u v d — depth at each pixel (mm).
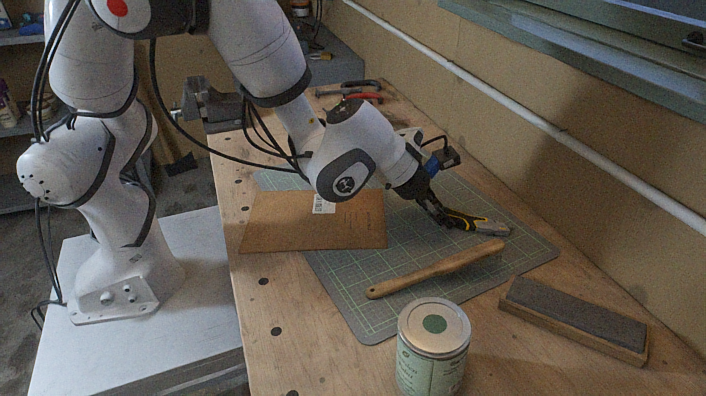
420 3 1299
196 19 571
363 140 748
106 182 736
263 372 668
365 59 1836
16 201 2371
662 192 695
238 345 832
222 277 976
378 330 726
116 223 800
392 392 641
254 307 771
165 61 2582
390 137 772
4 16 1990
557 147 892
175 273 942
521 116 946
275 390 644
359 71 1863
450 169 1134
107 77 647
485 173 1124
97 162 712
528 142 973
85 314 881
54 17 586
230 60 622
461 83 1180
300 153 830
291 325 739
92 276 860
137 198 816
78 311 890
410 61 1442
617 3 778
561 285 810
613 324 699
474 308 767
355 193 777
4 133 2132
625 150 743
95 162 709
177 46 2562
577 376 661
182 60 2612
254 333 726
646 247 744
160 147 2840
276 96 669
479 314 757
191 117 1304
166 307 907
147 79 2599
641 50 698
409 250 885
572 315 714
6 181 2531
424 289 799
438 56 1232
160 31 552
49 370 790
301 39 1873
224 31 590
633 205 751
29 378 1649
